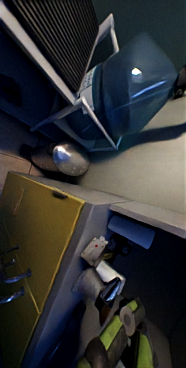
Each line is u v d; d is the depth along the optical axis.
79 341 0.255
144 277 0.360
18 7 0.144
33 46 0.178
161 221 0.125
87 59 0.252
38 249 0.187
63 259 0.140
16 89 0.364
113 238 0.269
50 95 0.470
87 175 0.661
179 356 0.241
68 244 0.146
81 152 0.478
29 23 0.157
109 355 0.062
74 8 0.193
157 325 0.319
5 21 0.147
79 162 0.486
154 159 0.423
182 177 0.357
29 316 0.172
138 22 0.245
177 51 0.276
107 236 0.252
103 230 0.200
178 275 0.307
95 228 0.157
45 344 0.177
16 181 0.356
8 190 0.412
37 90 0.427
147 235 0.161
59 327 0.211
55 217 0.169
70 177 0.775
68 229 0.143
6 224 0.352
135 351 0.069
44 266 0.167
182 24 0.233
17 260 0.242
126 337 0.072
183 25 0.234
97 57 0.329
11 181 0.404
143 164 0.448
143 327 0.085
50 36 0.182
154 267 0.346
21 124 0.497
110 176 0.548
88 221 0.126
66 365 0.218
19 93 0.375
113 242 0.268
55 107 0.375
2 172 0.508
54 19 0.177
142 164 0.451
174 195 0.364
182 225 0.129
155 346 0.276
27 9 0.152
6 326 0.224
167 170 0.388
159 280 0.333
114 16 0.244
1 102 0.360
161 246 0.343
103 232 0.206
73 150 0.435
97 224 0.158
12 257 0.266
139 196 0.438
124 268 0.406
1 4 0.140
